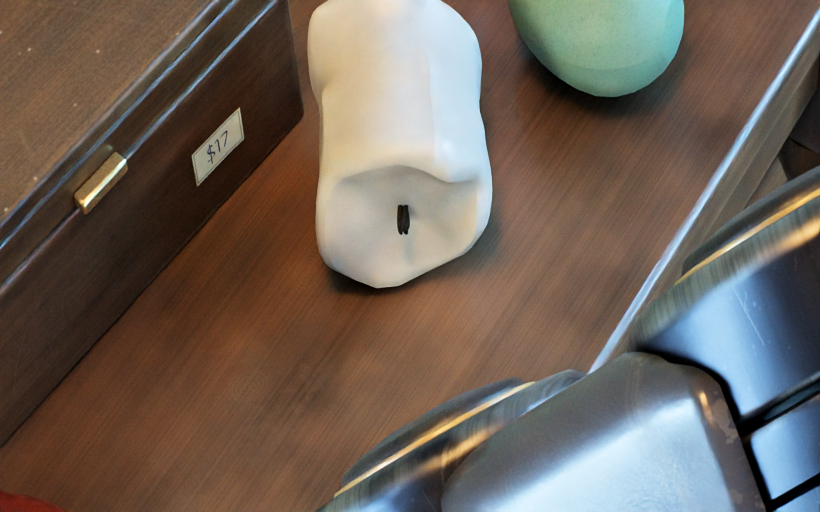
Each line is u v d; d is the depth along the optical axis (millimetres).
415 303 904
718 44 963
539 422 262
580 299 898
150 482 870
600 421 255
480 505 263
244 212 936
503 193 930
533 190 929
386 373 888
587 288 901
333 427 876
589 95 954
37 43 872
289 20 921
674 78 955
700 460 248
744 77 952
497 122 950
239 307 911
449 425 278
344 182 868
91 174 858
